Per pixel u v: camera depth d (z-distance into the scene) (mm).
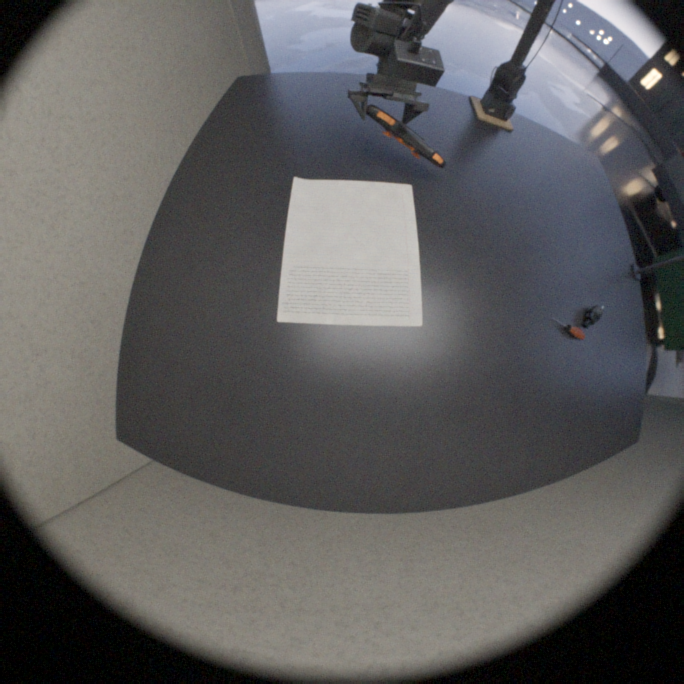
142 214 451
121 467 331
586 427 339
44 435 157
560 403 359
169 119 446
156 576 127
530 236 456
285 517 406
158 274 408
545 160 535
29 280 174
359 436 349
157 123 410
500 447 340
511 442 342
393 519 429
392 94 298
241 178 469
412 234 442
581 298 422
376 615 149
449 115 551
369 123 522
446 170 490
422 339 393
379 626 125
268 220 442
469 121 550
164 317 387
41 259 197
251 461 329
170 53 336
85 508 169
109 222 352
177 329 382
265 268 417
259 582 198
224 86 628
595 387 365
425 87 588
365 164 484
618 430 327
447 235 445
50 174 181
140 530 208
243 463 326
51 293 223
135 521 223
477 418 357
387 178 475
